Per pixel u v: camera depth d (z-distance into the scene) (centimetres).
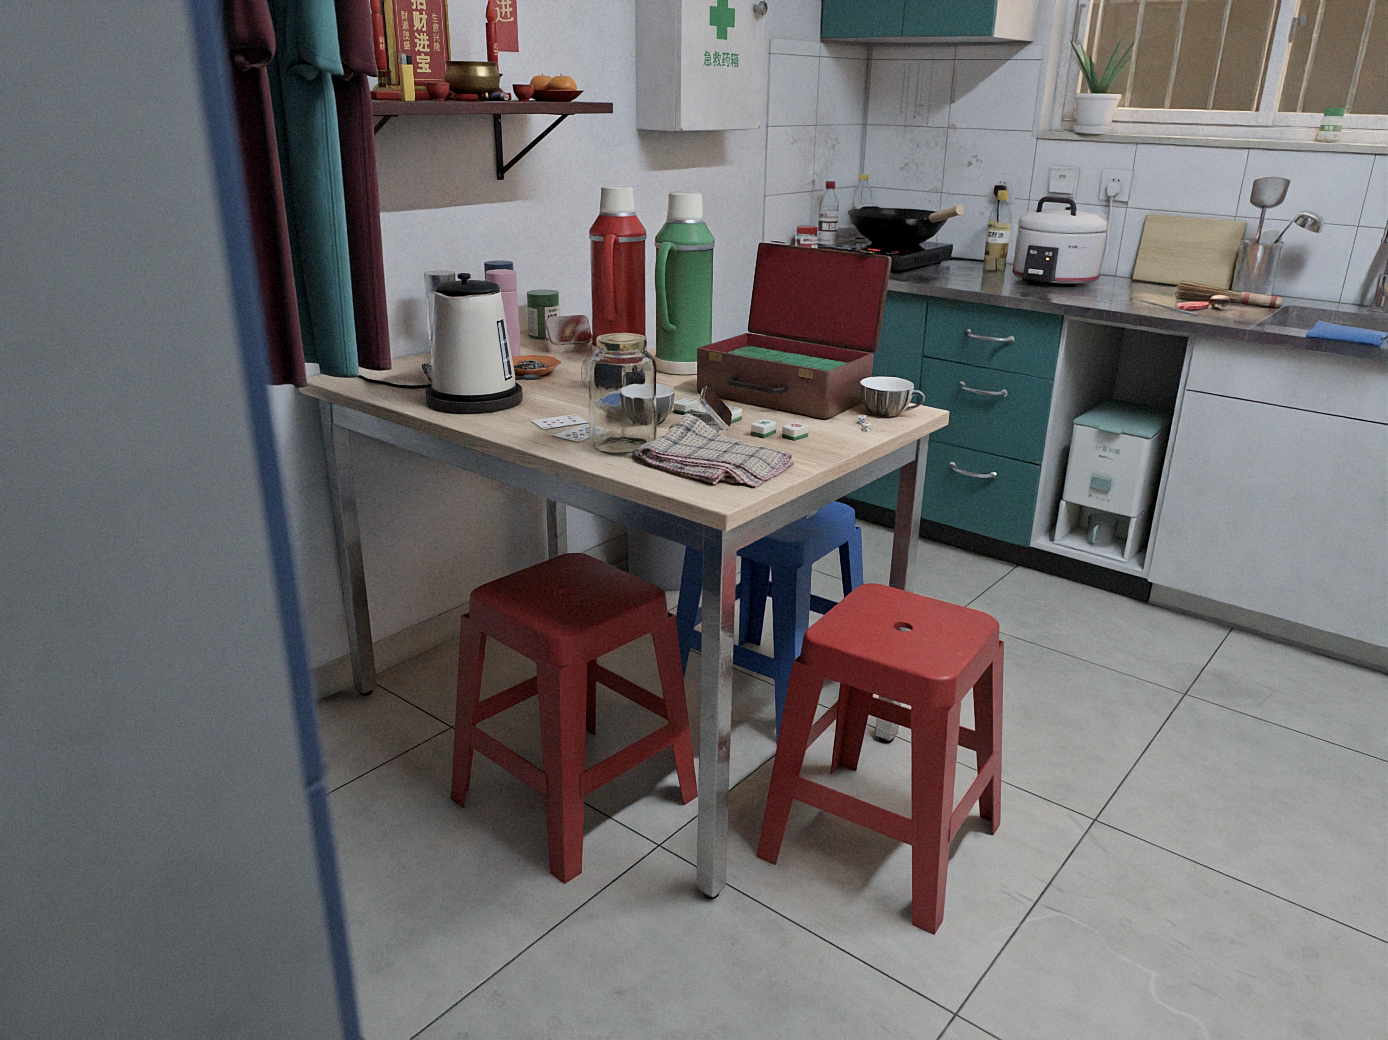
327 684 238.2
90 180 41.7
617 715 234.3
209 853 53.8
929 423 194.6
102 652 46.9
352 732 226.2
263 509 52.4
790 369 193.7
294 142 157.0
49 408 42.6
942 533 326.3
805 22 316.0
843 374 194.0
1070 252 290.5
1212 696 246.5
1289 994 164.8
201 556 49.4
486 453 180.5
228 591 50.9
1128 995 164.0
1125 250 312.3
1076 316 272.0
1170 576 278.7
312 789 59.2
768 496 157.0
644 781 212.2
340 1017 65.2
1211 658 263.2
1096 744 227.4
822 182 343.0
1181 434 266.6
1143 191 304.6
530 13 236.6
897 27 306.4
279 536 53.4
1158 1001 163.0
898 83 341.7
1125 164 305.5
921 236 320.6
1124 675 254.7
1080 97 305.1
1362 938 176.1
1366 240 274.1
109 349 43.9
